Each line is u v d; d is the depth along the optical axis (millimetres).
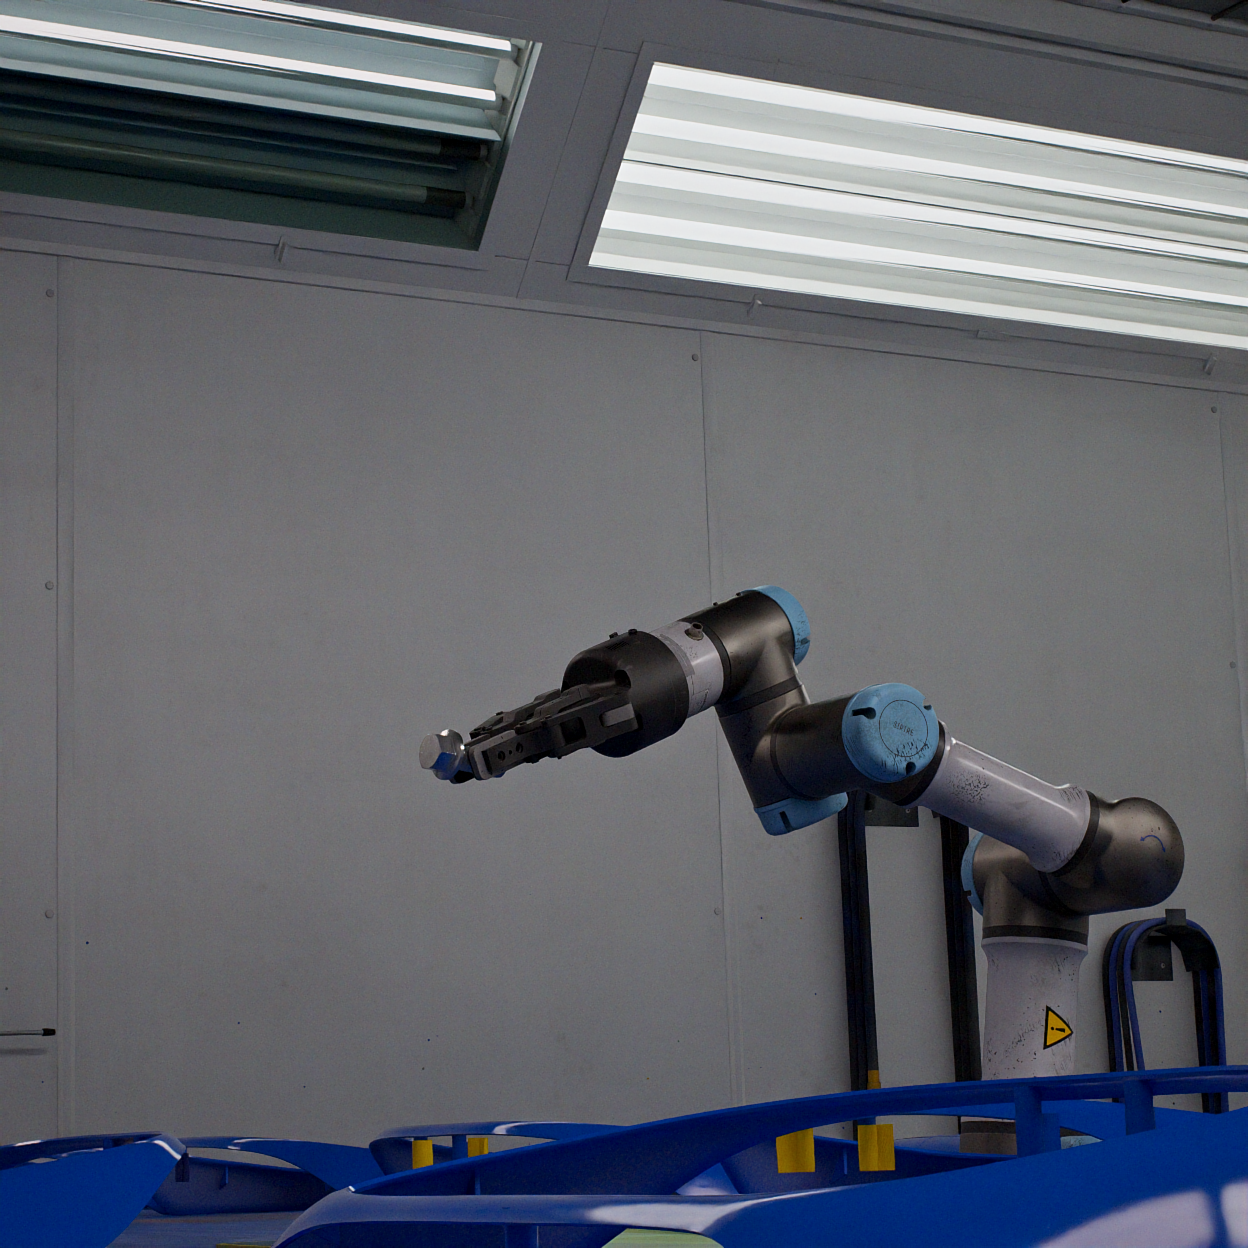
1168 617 4826
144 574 3978
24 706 3865
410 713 4133
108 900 3873
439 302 4272
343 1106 3981
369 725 4099
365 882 4055
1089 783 4688
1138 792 4732
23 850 3830
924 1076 4439
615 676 1888
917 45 4349
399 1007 4046
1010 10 4356
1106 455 4824
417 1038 4051
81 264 4014
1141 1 4450
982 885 2067
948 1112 1356
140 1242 1689
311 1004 3985
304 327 4160
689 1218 747
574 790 4237
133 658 3949
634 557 4355
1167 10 4473
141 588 3973
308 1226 962
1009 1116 1330
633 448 4387
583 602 4299
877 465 4597
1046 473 4757
